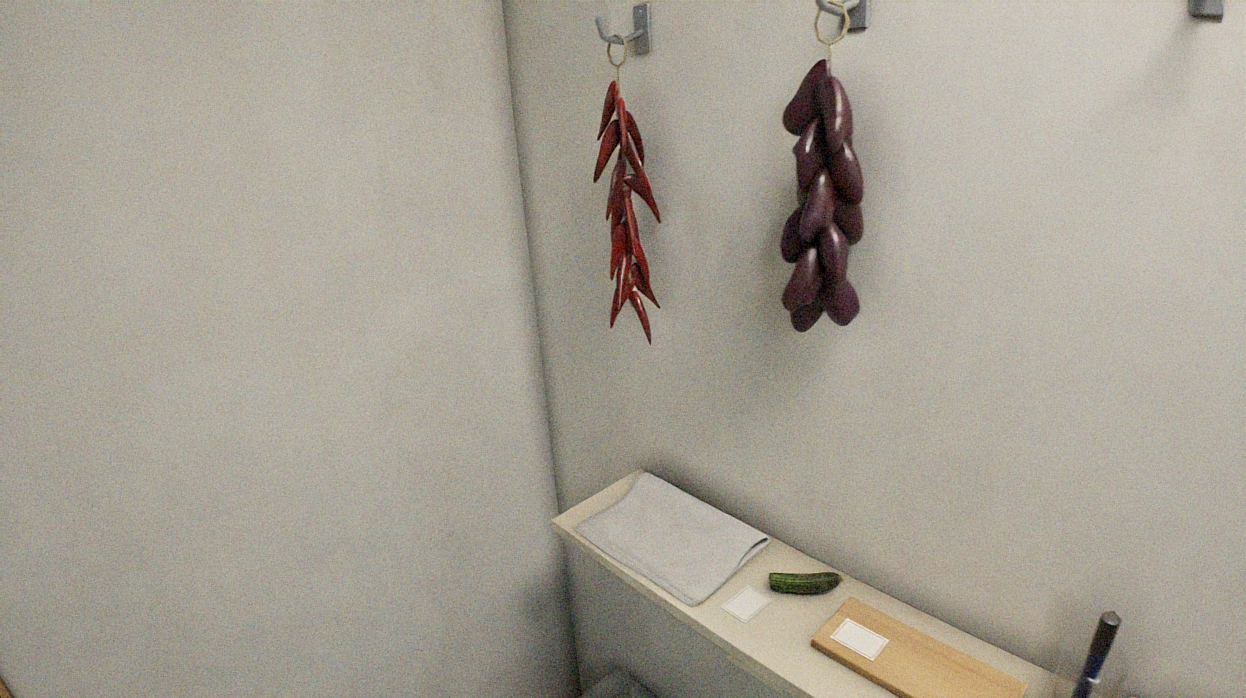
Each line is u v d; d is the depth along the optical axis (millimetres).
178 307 716
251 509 827
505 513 1150
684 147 750
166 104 659
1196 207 410
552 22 855
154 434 723
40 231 597
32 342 611
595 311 971
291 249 797
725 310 776
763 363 755
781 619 691
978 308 554
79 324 643
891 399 644
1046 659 587
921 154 552
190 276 718
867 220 609
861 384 665
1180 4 378
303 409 852
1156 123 414
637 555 799
